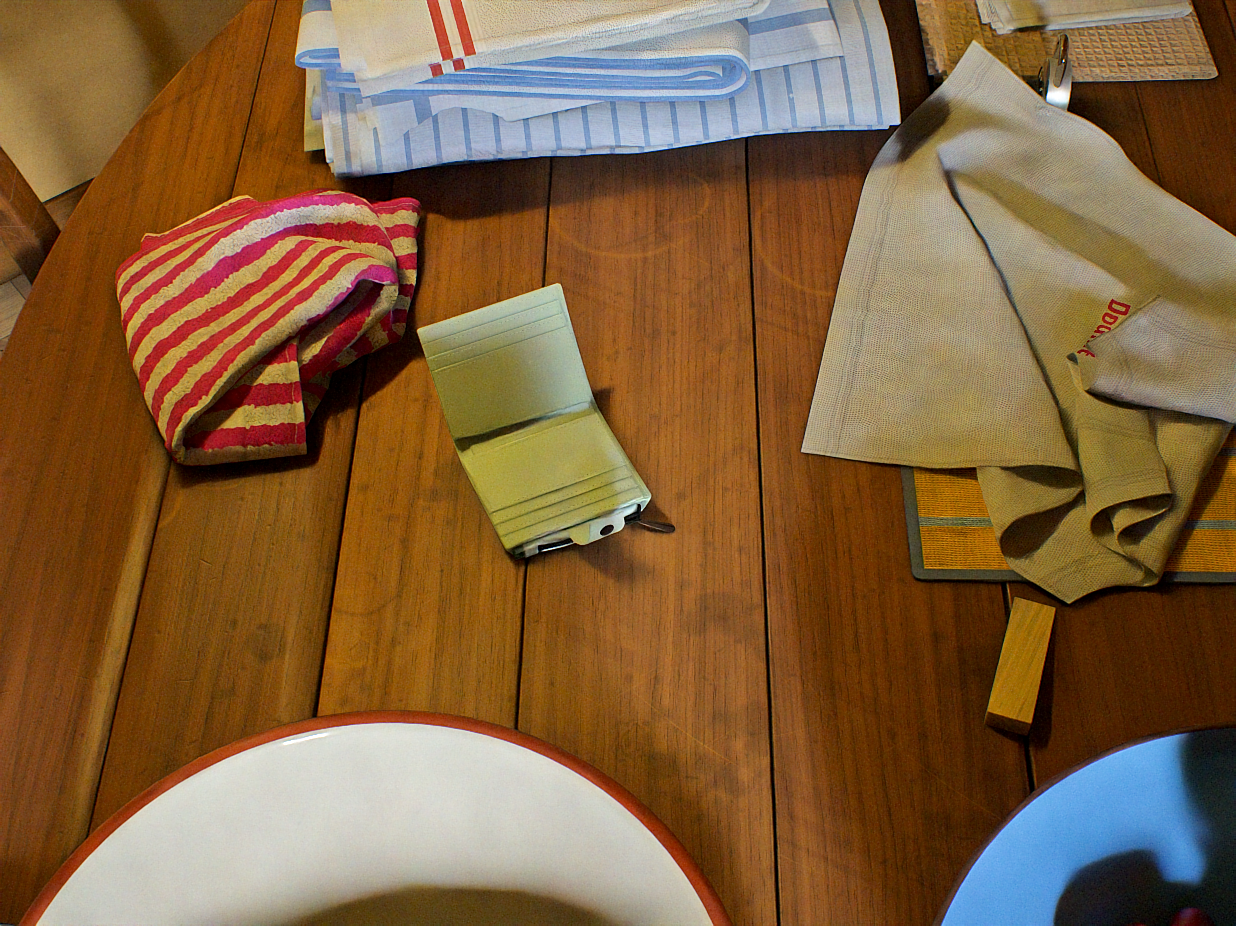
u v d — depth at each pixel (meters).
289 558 1.099
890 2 1.454
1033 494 1.113
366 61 1.210
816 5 1.313
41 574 1.092
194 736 1.020
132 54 2.218
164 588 1.085
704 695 1.037
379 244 1.218
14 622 1.069
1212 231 1.268
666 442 1.158
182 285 1.193
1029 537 1.103
